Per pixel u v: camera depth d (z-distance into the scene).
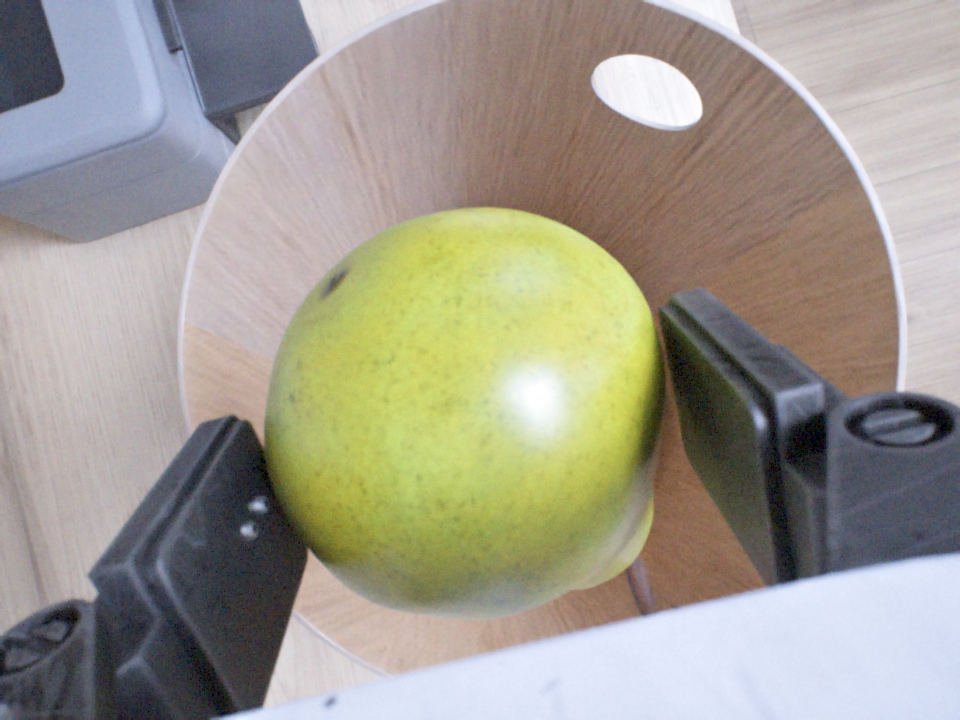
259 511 0.105
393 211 0.378
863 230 0.223
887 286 0.221
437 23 0.233
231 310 0.289
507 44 0.250
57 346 0.596
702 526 0.340
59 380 0.594
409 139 0.310
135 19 0.465
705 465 0.104
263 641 0.097
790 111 0.221
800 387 0.071
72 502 0.587
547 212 0.429
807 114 0.216
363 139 0.291
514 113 0.303
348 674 0.571
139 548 0.078
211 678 0.084
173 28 0.499
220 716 0.085
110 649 0.073
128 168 0.494
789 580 0.082
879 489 0.058
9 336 0.598
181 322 0.255
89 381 0.593
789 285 0.281
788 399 0.071
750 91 0.227
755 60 0.213
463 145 0.332
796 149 0.232
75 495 0.588
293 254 0.324
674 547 0.350
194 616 0.082
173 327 0.594
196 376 0.268
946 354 1.450
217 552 0.091
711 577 0.298
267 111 0.237
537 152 0.343
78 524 0.586
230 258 0.274
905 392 0.069
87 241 0.601
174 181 0.538
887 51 1.494
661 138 0.287
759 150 0.248
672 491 0.403
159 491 0.090
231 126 0.578
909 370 1.451
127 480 0.587
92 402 0.592
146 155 0.485
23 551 0.576
